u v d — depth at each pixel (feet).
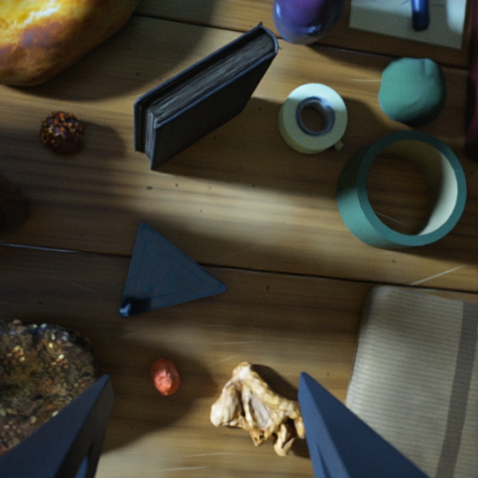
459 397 1.640
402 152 1.761
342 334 1.730
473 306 1.677
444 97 1.709
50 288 1.611
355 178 1.609
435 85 1.687
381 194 1.779
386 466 0.431
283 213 1.728
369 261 1.759
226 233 1.698
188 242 1.679
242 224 1.707
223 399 1.620
